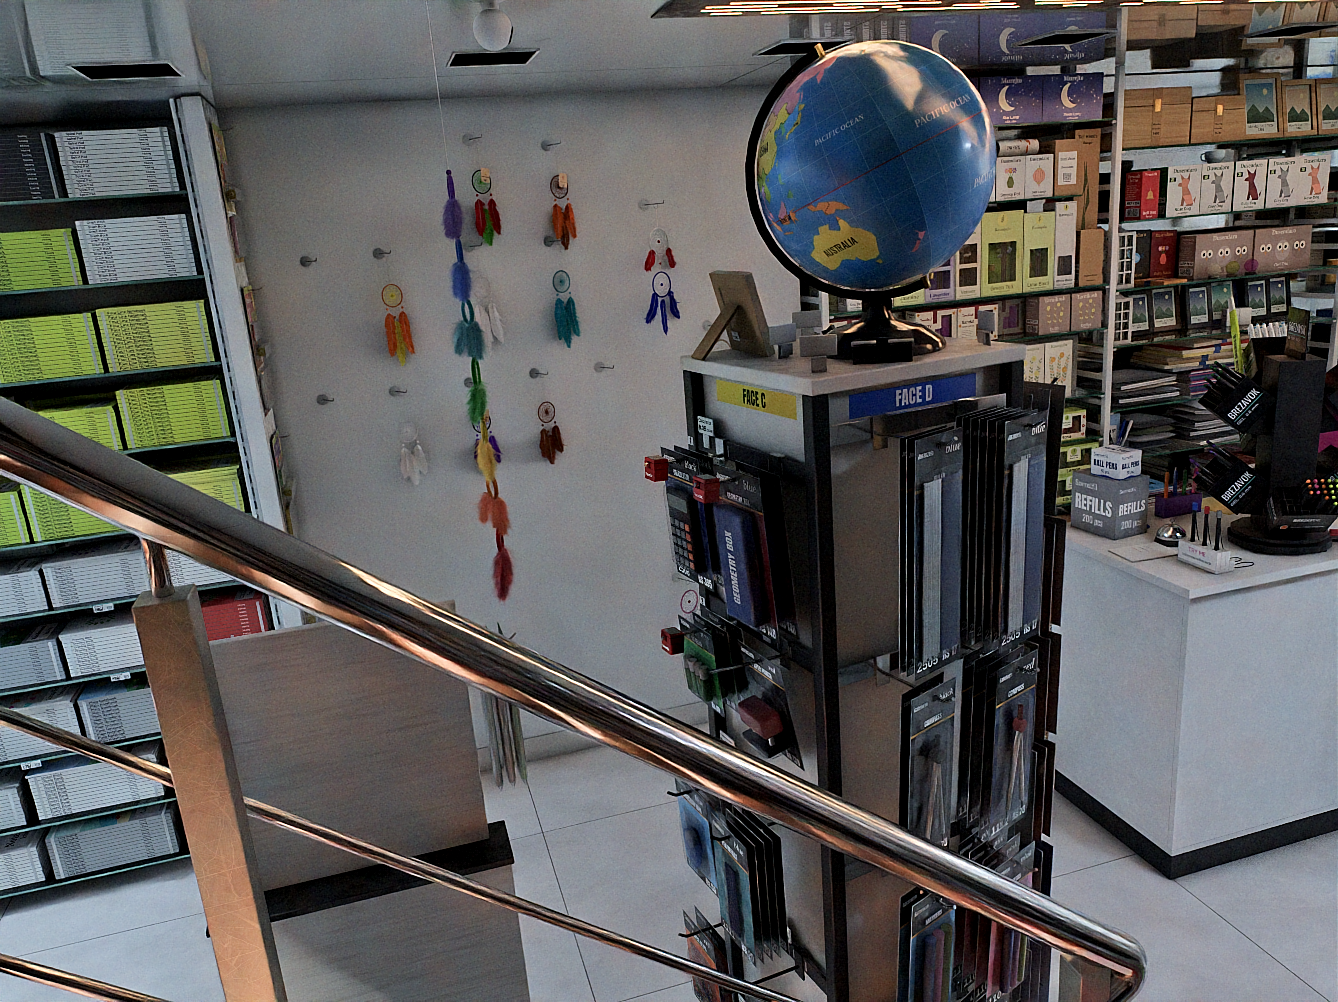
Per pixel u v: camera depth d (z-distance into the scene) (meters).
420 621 0.816
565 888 2.941
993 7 2.248
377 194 3.058
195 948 2.810
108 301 3.070
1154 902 2.694
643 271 3.351
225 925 0.832
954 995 1.543
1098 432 4.024
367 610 0.798
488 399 3.305
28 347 2.680
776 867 1.380
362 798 1.550
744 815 1.406
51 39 1.844
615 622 3.632
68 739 0.820
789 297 3.523
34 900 3.081
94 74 2.202
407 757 1.555
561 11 1.950
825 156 1.165
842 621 1.283
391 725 1.535
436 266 3.158
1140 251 3.967
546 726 3.653
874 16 2.261
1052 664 1.489
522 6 1.879
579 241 3.267
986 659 1.304
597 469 3.472
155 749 3.071
